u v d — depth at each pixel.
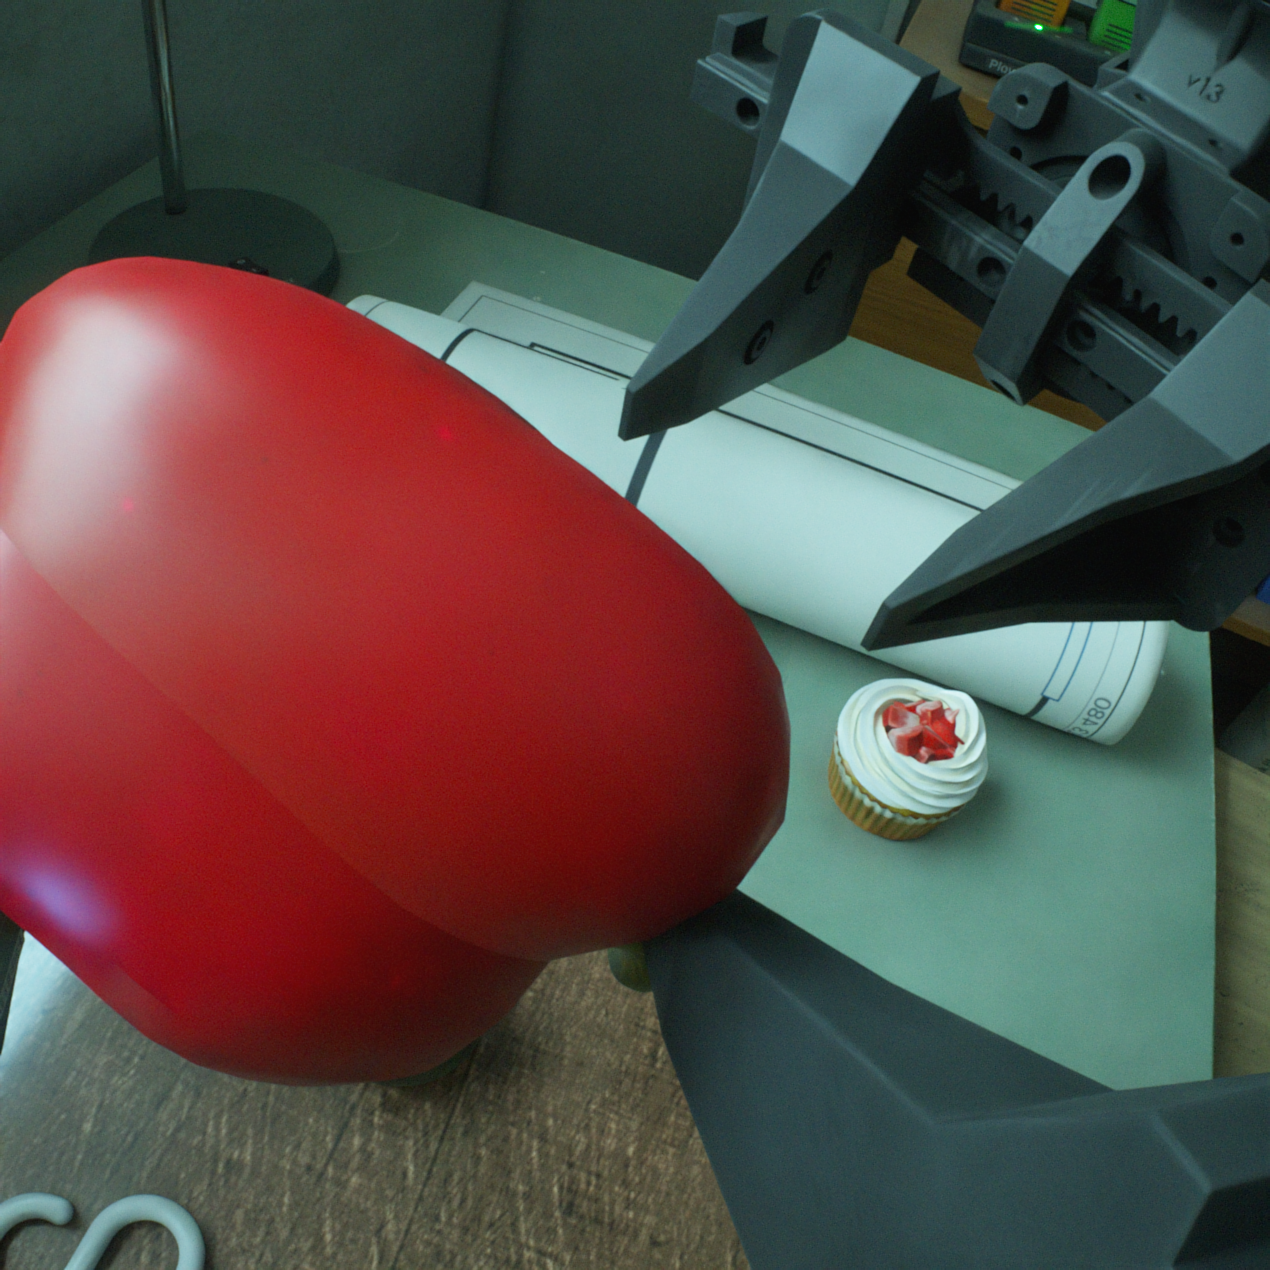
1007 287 0.186
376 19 1.042
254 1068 0.091
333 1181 0.341
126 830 0.082
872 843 0.472
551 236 0.753
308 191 0.743
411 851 0.087
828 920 0.444
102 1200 0.322
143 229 0.640
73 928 0.085
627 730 0.087
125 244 0.627
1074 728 0.507
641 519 0.098
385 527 0.084
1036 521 0.147
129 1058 0.354
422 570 0.084
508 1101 0.370
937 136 0.191
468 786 0.084
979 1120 0.070
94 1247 0.305
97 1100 0.342
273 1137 0.347
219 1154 0.339
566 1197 0.352
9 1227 0.306
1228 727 1.509
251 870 0.084
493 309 0.682
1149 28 0.221
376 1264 0.326
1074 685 0.489
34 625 0.083
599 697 0.086
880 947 0.439
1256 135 0.177
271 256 0.639
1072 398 0.217
